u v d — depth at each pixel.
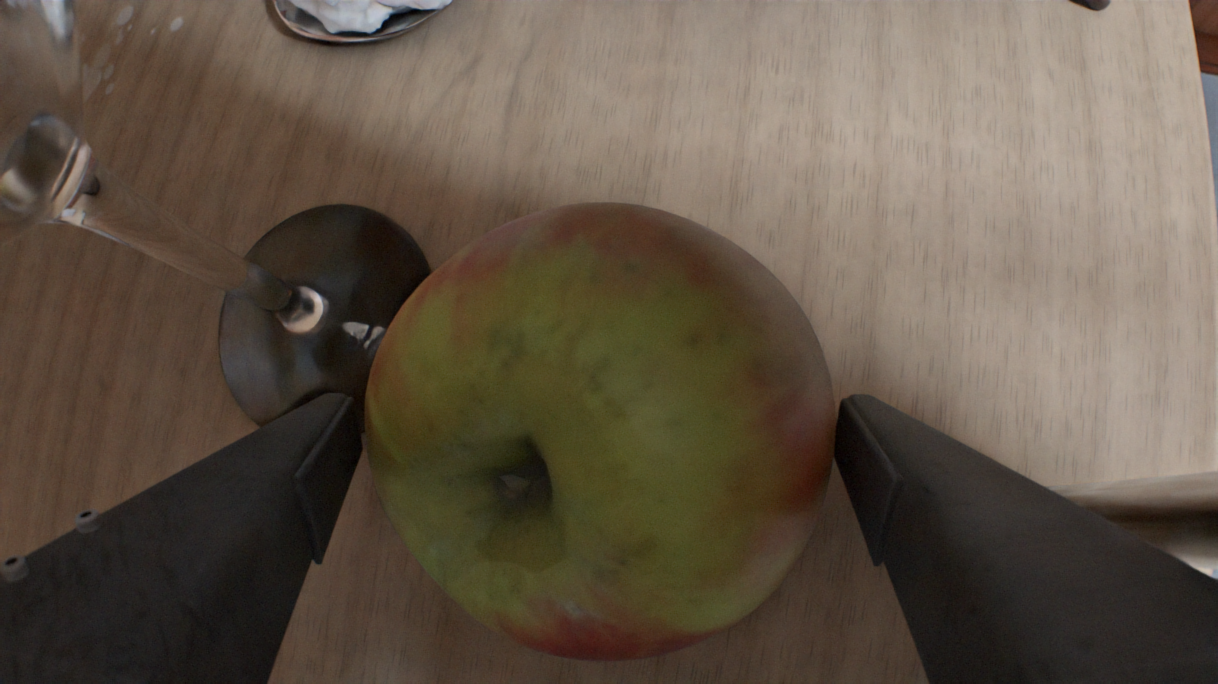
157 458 0.171
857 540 0.147
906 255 0.158
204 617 0.068
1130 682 0.055
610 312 0.094
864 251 0.159
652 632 0.097
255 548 0.081
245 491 0.087
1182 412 0.141
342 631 0.156
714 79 0.173
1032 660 0.062
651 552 0.091
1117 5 0.164
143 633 0.062
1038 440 0.145
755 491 0.092
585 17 0.181
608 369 0.092
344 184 0.180
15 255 0.193
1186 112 0.155
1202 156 0.152
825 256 0.160
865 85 0.167
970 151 0.161
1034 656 0.062
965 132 0.162
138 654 0.060
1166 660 0.057
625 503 0.090
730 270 0.103
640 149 0.171
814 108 0.168
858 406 0.112
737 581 0.095
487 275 0.100
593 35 0.180
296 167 0.183
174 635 0.064
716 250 0.105
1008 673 0.063
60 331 0.184
